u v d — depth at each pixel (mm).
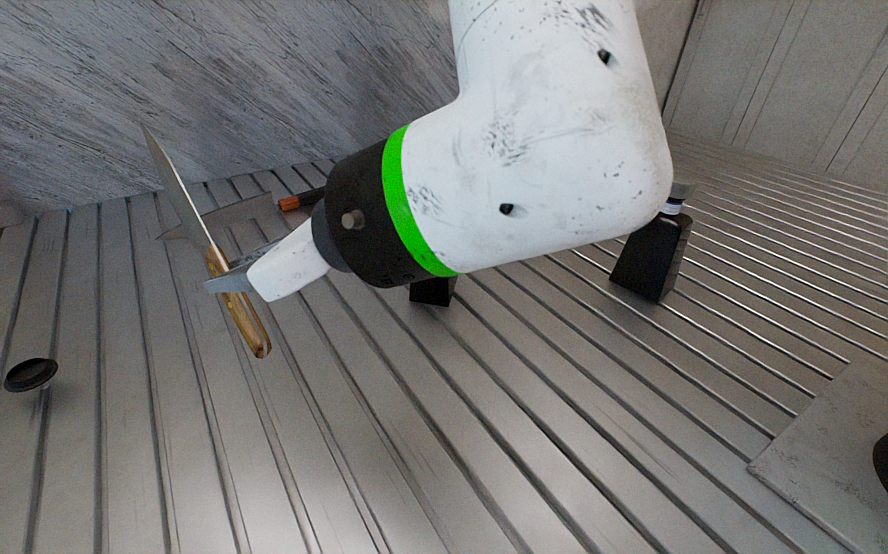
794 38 2196
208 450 421
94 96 772
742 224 825
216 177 955
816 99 2194
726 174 1034
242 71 879
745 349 548
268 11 851
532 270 696
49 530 359
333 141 1062
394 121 1126
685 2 2490
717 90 2569
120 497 382
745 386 506
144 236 751
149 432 436
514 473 407
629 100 192
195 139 895
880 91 1986
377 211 247
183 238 748
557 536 362
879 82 1980
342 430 441
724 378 507
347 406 466
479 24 223
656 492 394
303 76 948
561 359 528
